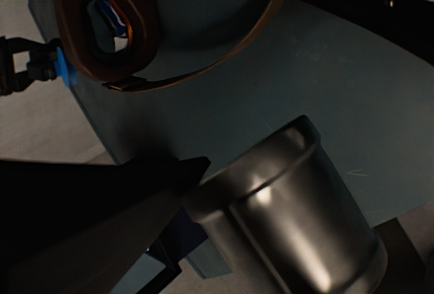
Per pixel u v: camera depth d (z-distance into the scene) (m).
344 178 0.183
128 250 0.064
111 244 0.051
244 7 0.179
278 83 0.189
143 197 0.053
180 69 0.250
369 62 0.140
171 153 0.319
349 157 0.174
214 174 0.060
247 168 0.058
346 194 0.065
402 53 0.125
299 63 0.172
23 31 0.636
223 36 0.202
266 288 0.061
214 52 0.215
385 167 0.158
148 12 0.229
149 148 0.350
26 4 0.571
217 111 0.241
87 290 0.053
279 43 0.175
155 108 0.303
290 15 0.161
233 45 0.200
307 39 0.161
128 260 0.069
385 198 0.165
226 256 0.068
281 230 0.058
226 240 0.064
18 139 1.000
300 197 0.059
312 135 0.065
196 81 0.242
